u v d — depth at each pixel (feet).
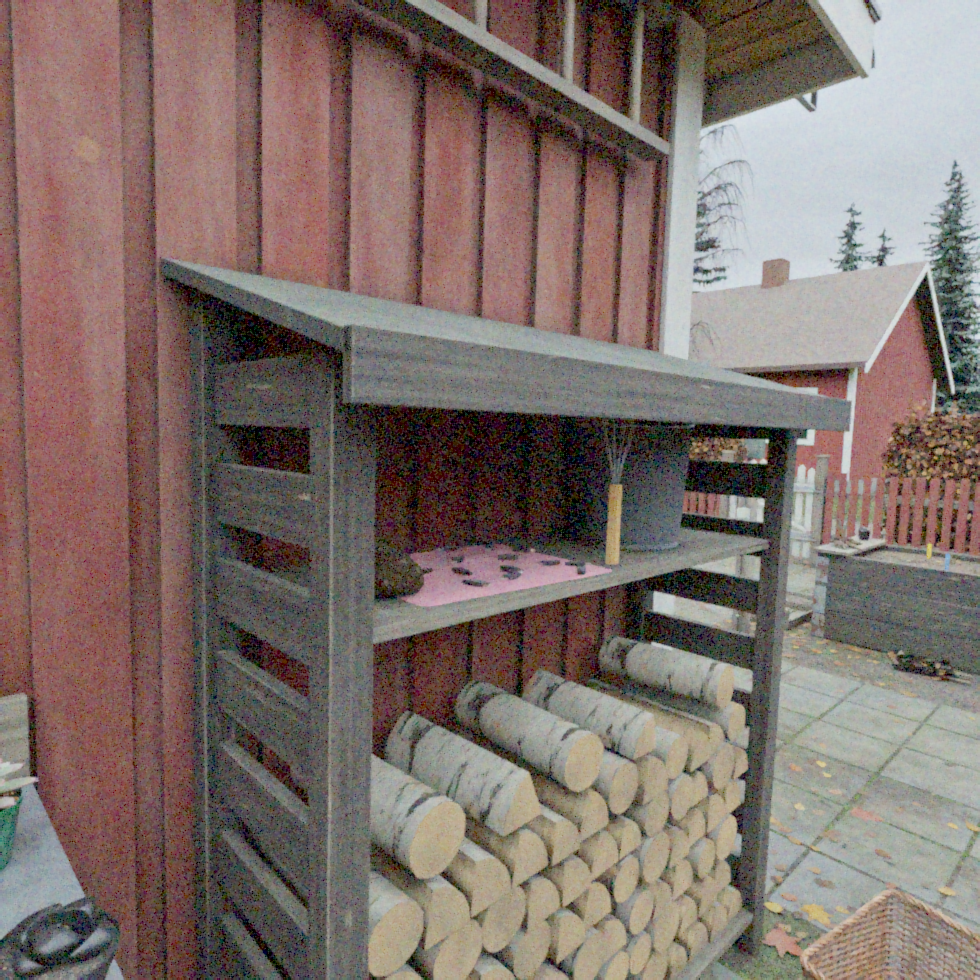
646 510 4.598
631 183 5.885
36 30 2.835
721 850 5.222
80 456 3.084
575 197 5.463
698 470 5.836
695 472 5.858
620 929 4.315
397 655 4.489
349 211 3.966
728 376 4.745
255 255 3.641
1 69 2.812
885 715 10.546
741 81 7.170
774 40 6.623
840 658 13.206
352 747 2.548
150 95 3.205
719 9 6.231
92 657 3.191
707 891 5.135
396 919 2.918
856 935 4.923
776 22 6.348
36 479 2.972
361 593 2.517
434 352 2.229
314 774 2.566
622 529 4.628
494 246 4.796
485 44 4.161
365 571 2.521
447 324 3.231
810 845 7.097
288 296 2.665
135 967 3.457
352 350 2.012
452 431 4.661
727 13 6.276
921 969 5.060
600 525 4.690
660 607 6.707
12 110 2.845
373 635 2.692
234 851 3.343
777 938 5.763
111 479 3.183
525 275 5.131
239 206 3.557
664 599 6.749
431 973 3.141
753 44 6.708
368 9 3.924
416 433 4.484
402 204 4.208
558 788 4.080
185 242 3.323
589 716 4.573
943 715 10.611
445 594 3.252
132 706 3.340
